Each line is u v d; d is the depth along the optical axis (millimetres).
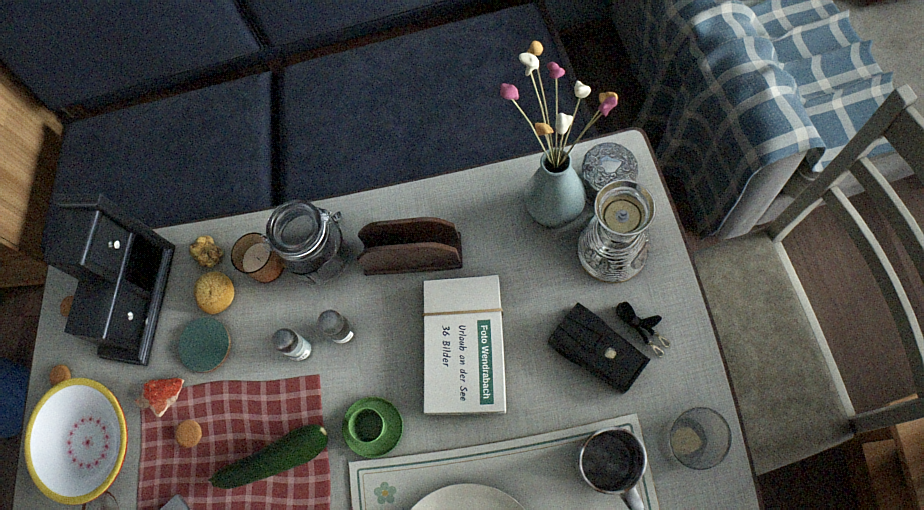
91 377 969
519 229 846
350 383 807
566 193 734
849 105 942
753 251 878
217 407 856
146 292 1000
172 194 1552
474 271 837
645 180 803
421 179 966
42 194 1929
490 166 928
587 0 1696
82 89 1805
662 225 754
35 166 1934
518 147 1244
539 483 622
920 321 918
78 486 822
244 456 793
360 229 955
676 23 1120
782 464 664
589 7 1720
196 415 860
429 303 808
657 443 592
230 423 833
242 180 1488
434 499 649
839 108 951
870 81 920
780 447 676
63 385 926
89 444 883
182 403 880
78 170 1742
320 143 1462
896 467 708
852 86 933
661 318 667
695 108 1058
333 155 1427
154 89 1976
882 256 624
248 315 937
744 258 879
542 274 791
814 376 710
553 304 759
